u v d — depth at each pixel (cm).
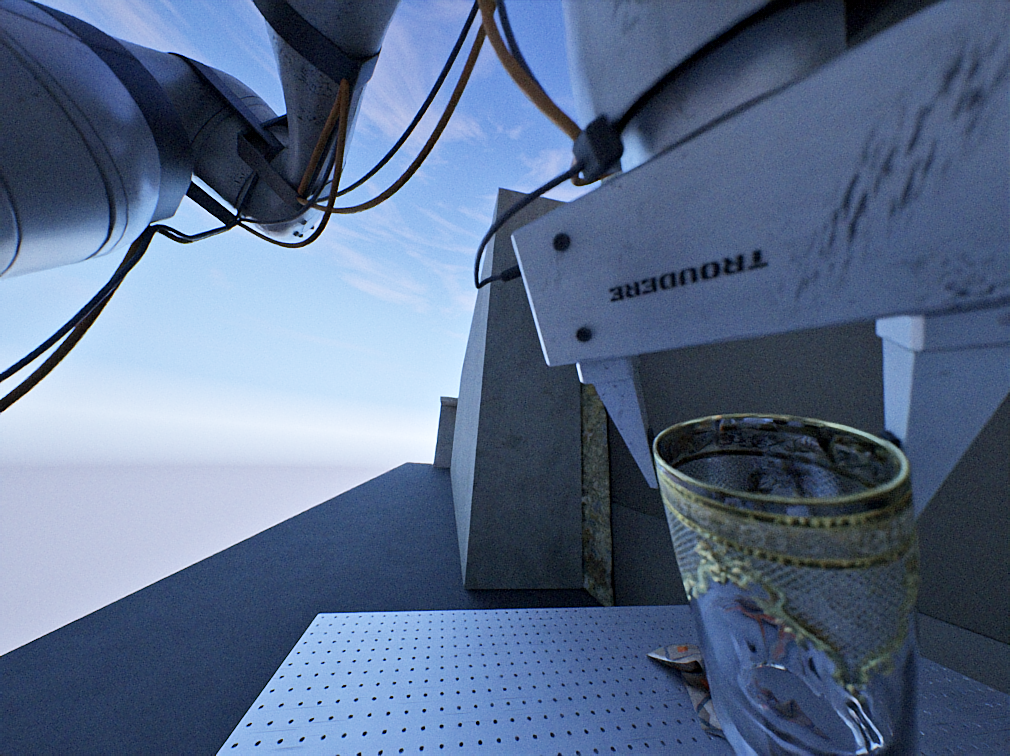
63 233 9.8
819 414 102.4
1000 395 7.2
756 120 6.4
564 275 10.1
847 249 6.4
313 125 18.3
